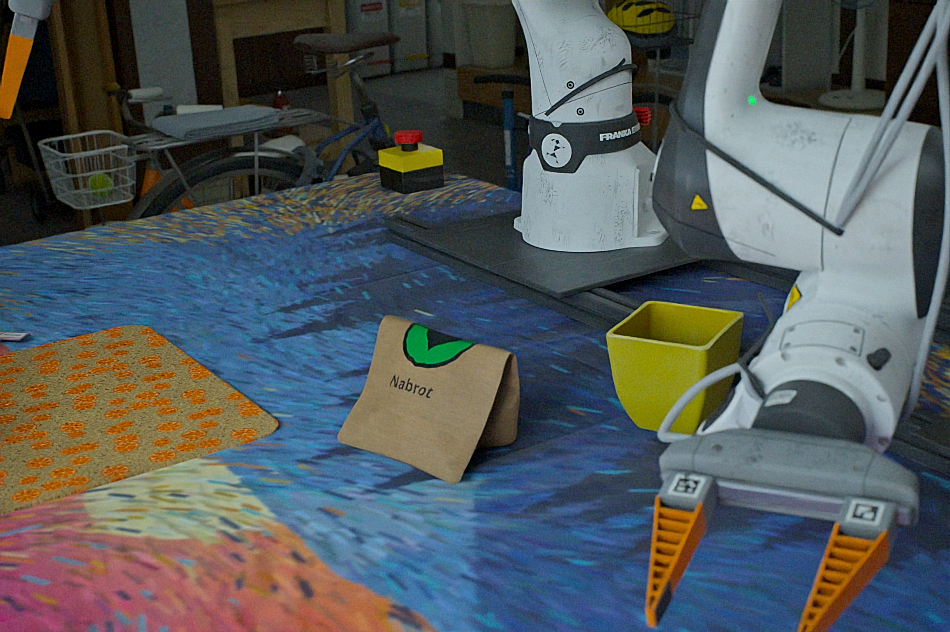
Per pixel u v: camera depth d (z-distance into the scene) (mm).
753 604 861
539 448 1099
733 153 785
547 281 1390
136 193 5020
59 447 1144
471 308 1435
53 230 5279
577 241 1478
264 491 1052
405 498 1028
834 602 646
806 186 767
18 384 1288
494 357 1056
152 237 1772
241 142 5241
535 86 1468
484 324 1385
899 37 4931
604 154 1461
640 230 1505
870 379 750
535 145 1485
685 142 794
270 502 1033
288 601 895
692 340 1140
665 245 1487
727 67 780
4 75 1105
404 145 1924
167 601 903
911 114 5024
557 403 1184
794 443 734
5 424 1197
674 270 1520
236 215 1855
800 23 5654
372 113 3301
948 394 1155
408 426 1069
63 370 1318
